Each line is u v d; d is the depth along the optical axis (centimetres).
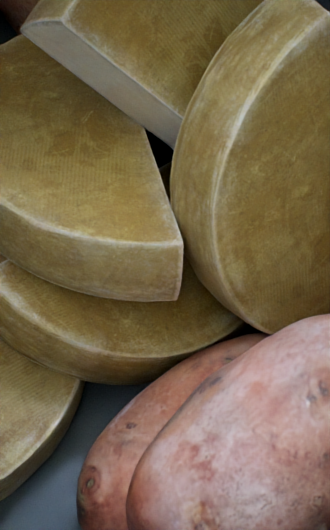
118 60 38.2
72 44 38.2
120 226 38.6
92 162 40.7
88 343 40.8
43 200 39.2
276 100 36.1
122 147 41.4
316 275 40.9
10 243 39.7
